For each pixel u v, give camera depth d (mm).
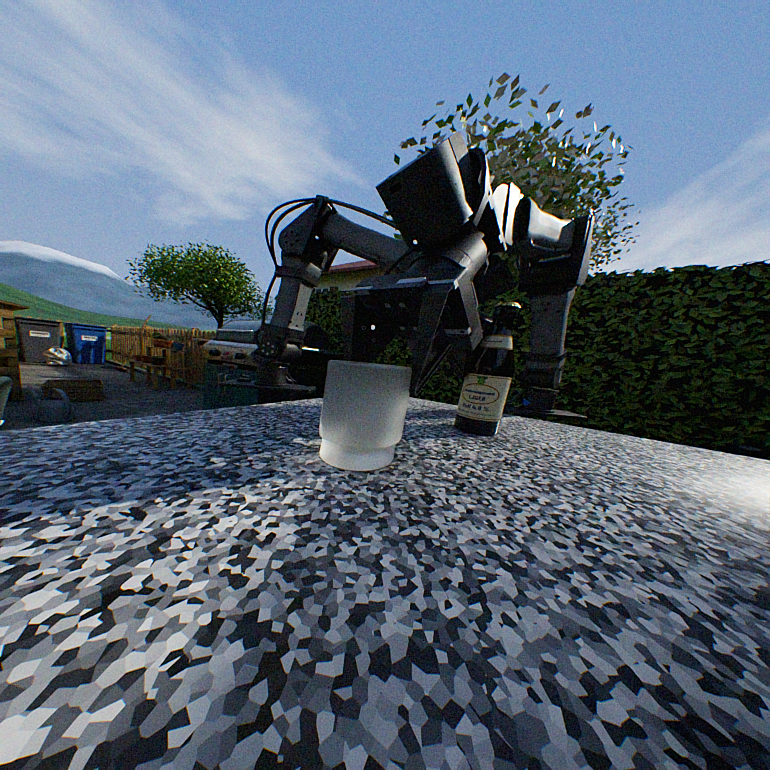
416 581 101
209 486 153
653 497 200
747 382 1094
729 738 64
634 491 207
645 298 1229
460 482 192
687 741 63
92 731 55
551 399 549
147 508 128
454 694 67
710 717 68
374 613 86
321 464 199
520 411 547
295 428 285
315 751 55
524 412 547
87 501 129
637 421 1284
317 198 416
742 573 124
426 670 72
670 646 85
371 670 71
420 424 363
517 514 156
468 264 218
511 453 273
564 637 85
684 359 1176
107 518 118
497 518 150
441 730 60
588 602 99
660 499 197
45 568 91
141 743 54
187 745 54
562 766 57
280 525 125
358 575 101
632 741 62
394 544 120
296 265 467
